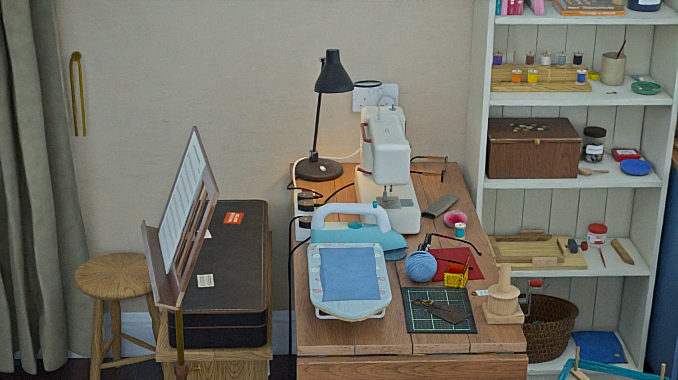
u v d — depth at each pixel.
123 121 3.925
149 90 3.887
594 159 3.978
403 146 3.372
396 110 3.636
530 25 3.840
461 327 2.979
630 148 4.032
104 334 4.131
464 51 3.896
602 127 3.995
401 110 3.647
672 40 3.699
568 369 3.291
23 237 4.055
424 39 3.872
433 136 4.008
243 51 3.853
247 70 3.879
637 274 3.937
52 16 3.734
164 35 3.817
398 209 3.442
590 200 4.101
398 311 3.056
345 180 3.855
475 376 2.915
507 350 2.927
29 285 4.113
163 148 3.970
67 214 4.024
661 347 3.995
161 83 3.880
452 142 4.021
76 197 3.962
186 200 2.879
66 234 4.056
